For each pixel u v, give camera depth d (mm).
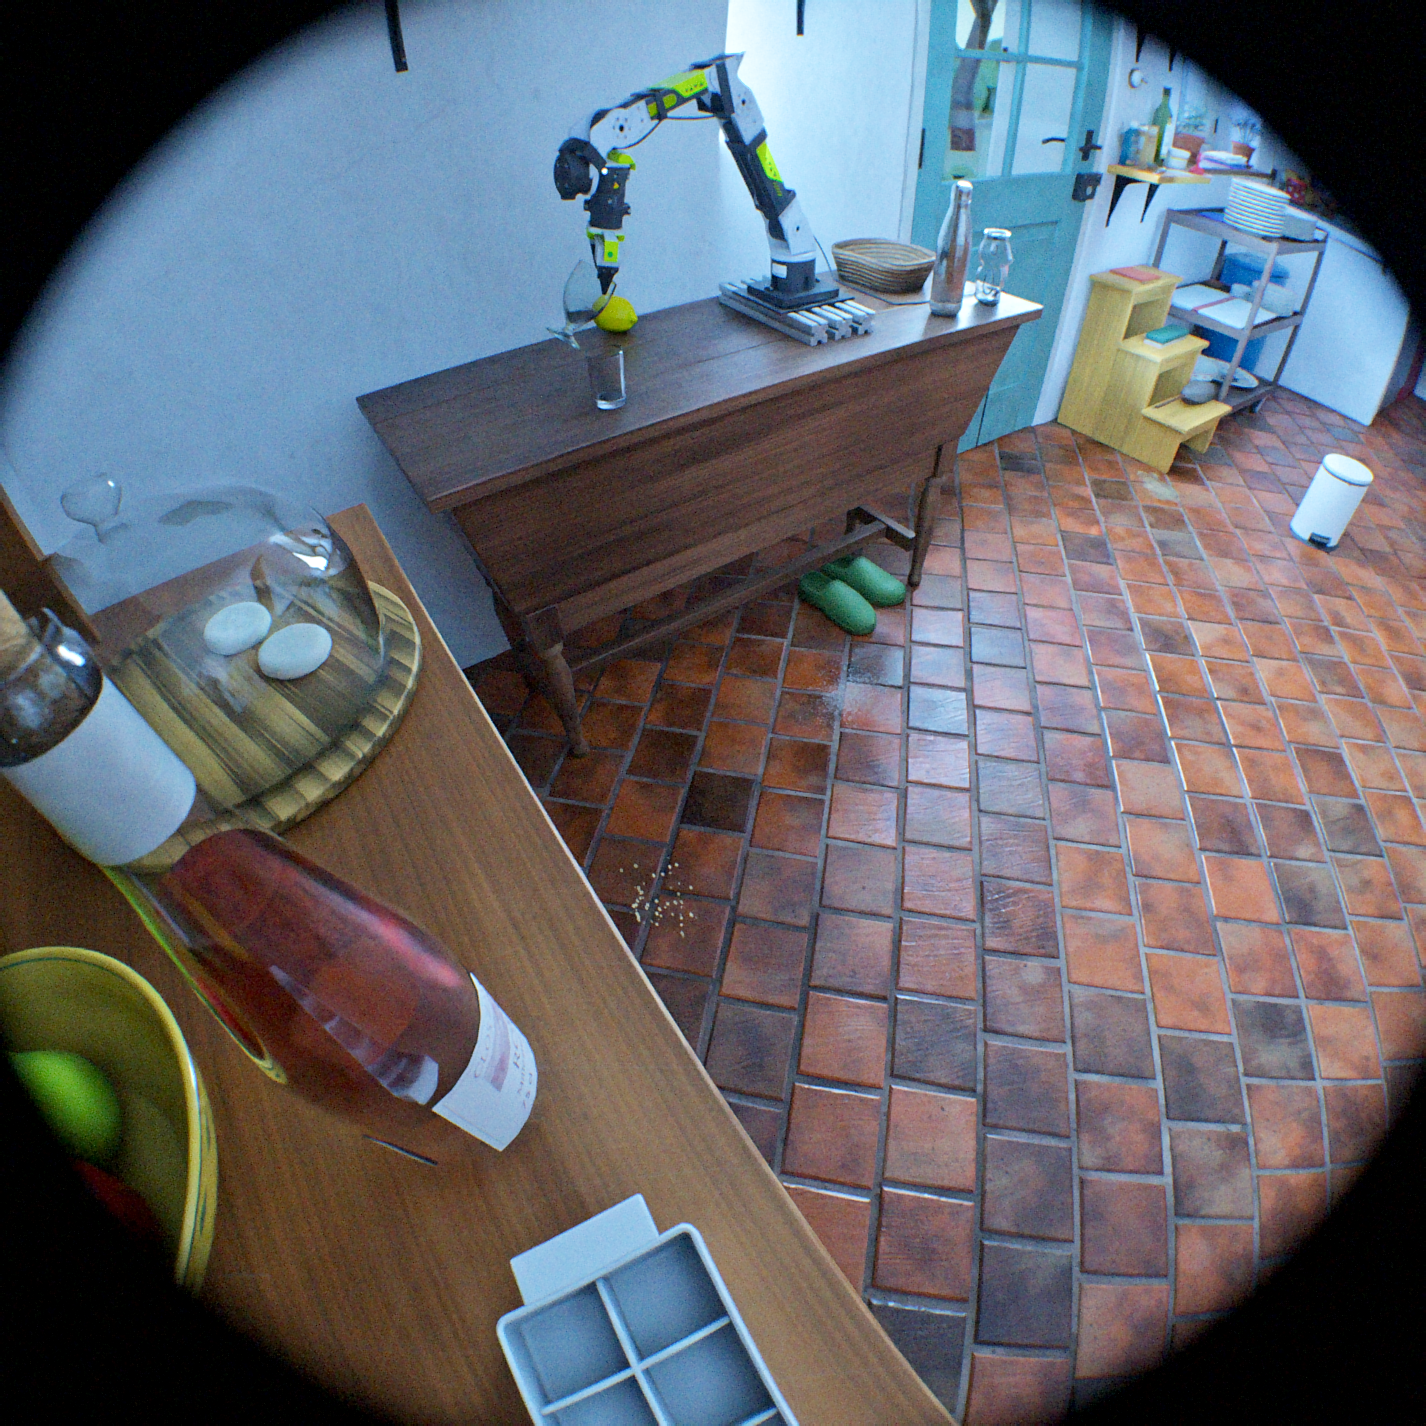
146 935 414
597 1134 337
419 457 1058
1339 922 1274
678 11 1182
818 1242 301
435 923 420
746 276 1652
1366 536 2207
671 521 1335
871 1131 1095
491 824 469
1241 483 2443
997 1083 1134
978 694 1752
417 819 474
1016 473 2501
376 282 1220
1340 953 1229
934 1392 833
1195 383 2422
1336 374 2852
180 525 1267
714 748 1666
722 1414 251
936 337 1341
